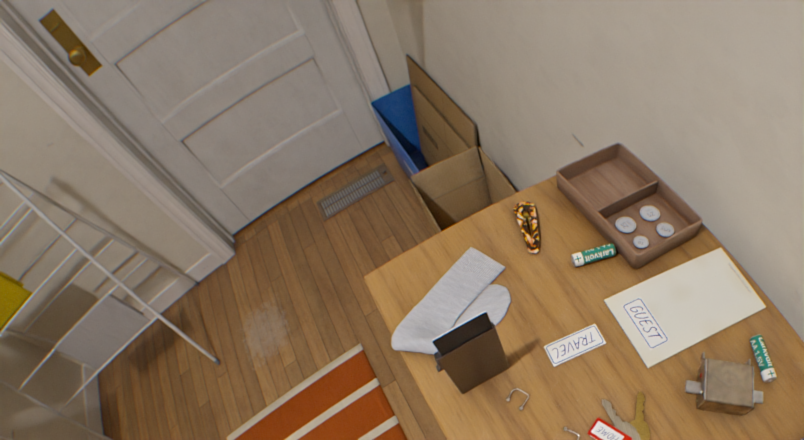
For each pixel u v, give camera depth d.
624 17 0.376
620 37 0.405
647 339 0.431
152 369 1.351
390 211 1.466
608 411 0.414
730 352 0.428
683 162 0.468
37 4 0.409
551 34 0.504
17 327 0.948
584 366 0.428
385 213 1.465
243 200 1.386
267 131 1.224
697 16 0.304
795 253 0.401
